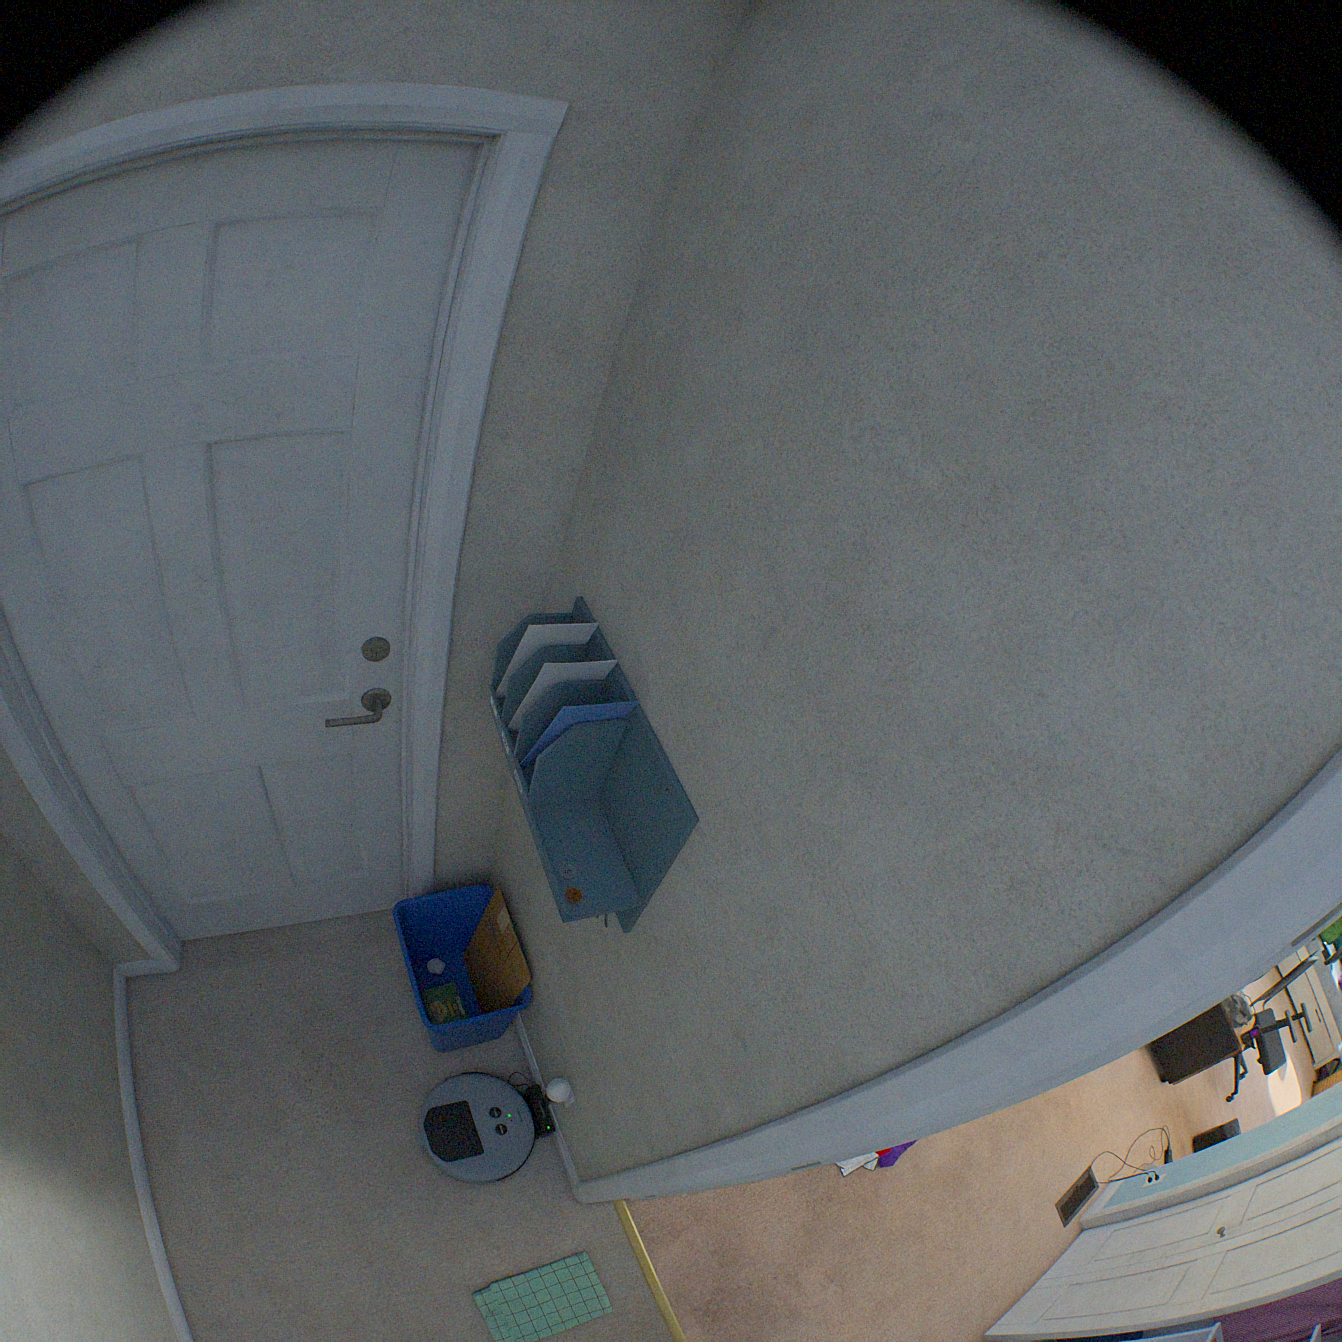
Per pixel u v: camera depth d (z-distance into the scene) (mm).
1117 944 294
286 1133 1441
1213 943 229
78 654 826
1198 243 122
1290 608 173
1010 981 382
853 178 319
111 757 1026
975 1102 400
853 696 496
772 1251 1580
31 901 1006
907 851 466
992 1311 1497
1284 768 193
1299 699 179
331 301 591
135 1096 1318
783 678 574
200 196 357
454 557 938
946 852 430
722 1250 1557
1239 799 221
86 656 836
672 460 675
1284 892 187
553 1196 1560
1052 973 349
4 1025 760
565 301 655
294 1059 1582
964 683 394
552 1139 1669
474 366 684
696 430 621
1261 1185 983
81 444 551
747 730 637
